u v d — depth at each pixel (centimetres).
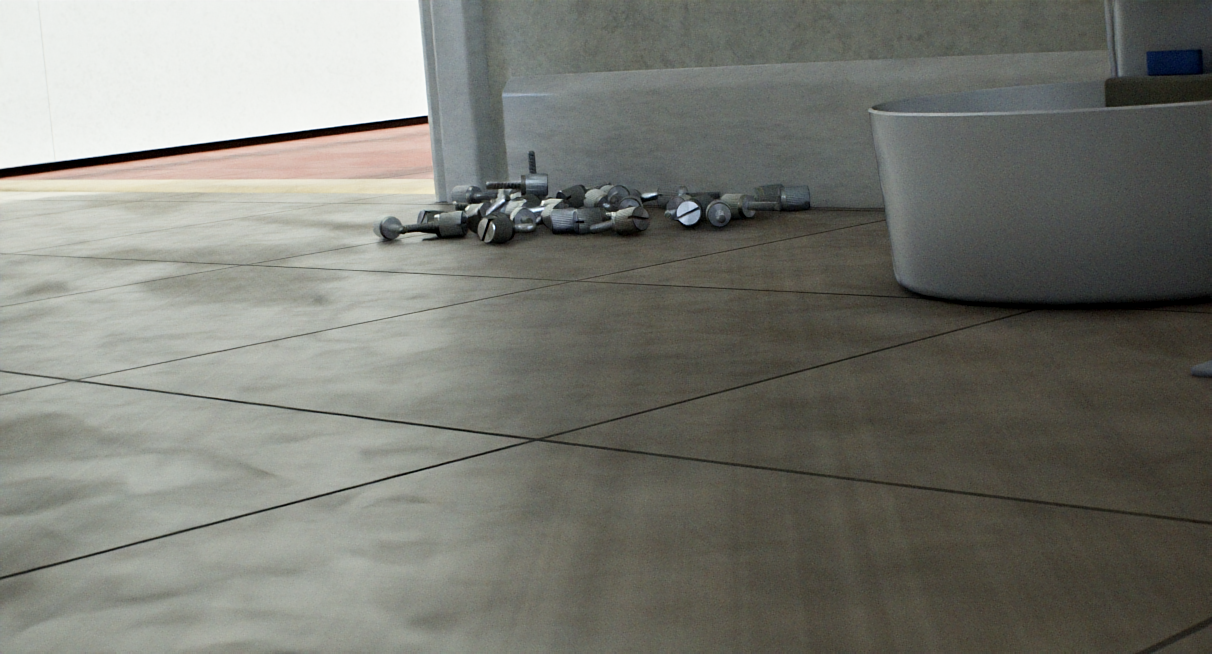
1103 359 82.1
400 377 90.9
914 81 139.9
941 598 52.2
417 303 114.1
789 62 149.0
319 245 148.4
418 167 218.1
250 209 183.5
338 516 66.1
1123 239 92.9
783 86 147.8
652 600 54.1
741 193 152.1
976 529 58.4
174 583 59.5
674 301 107.1
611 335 97.8
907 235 100.8
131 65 272.4
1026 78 133.8
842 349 89.1
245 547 63.0
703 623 51.8
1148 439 67.7
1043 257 94.5
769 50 150.1
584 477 68.9
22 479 75.6
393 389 88.1
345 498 68.5
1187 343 84.0
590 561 58.4
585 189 157.9
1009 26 135.8
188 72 278.3
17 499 72.2
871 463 67.6
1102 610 50.1
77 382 96.5
